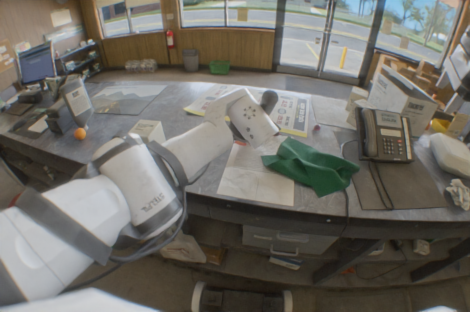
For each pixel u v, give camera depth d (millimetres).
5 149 1096
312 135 721
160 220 216
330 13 3007
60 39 3196
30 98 979
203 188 529
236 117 385
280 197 509
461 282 852
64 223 119
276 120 781
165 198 231
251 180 553
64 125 707
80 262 125
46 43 954
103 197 176
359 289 1041
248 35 3575
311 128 756
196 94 964
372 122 587
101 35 3966
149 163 236
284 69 3981
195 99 922
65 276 106
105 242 161
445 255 698
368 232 508
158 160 268
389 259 760
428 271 813
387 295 958
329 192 517
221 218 593
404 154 582
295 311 982
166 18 3562
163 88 1027
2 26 1749
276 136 709
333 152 649
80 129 659
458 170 513
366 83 3631
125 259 163
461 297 758
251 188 532
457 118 663
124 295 993
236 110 379
